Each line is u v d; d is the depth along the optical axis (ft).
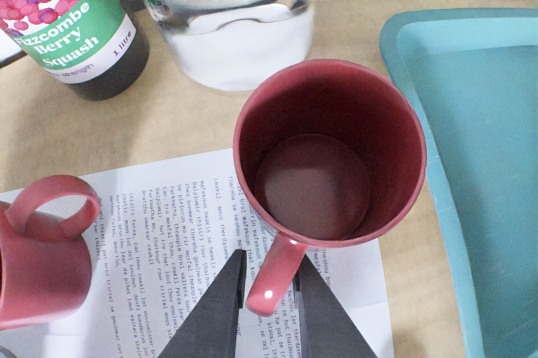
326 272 0.746
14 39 0.529
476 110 0.796
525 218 0.734
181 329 0.385
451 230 0.656
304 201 0.765
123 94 0.852
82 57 0.642
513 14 0.766
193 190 0.793
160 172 0.805
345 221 0.753
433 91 0.810
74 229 0.713
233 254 0.560
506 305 0.692
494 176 0.760
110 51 0.687
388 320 0.717
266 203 0.768
